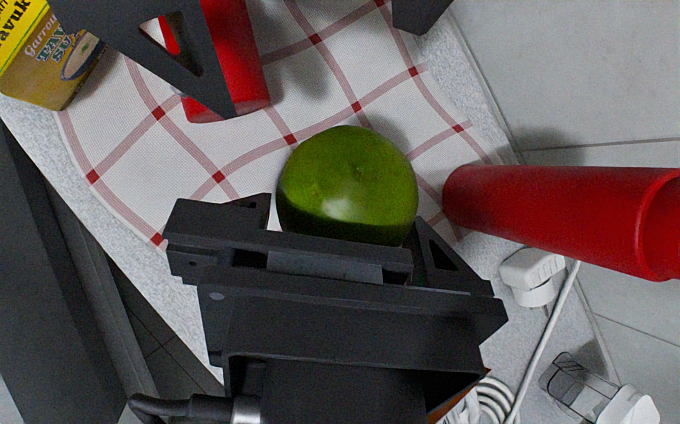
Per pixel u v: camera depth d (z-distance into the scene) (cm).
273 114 26.0
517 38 30.6
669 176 15.0
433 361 10.7
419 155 29.4
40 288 75.1
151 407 11.2
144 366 95.1
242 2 20.8
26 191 73.2
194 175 25.0
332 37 26.5
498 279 33.2
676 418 42.1
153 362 107.3
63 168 22.7
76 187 23.1
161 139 24.1
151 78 23.5
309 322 10.8
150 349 106.8
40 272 74.8
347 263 12.4
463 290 15.6
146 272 24.9
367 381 10.2
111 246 24.1
